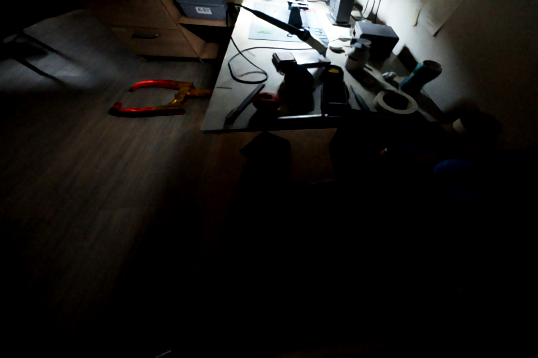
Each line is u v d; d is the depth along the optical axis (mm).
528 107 317
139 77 1297
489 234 262
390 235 242
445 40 470
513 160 253
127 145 959
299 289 193
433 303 203
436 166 300
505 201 283
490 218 279
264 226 227
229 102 379
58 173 826
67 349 532
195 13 1209
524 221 252
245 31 596
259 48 539
